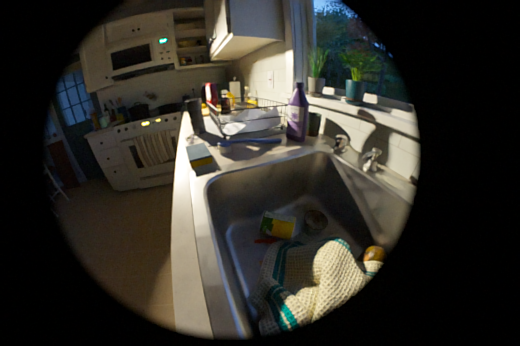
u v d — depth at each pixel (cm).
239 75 138.9
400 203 20.0
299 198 51.5
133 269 77.7
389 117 26.1
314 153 44.1
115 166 138.2
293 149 45.9
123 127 123.4
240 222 46.0
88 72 105.9
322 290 17.5
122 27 98.0
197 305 11.9
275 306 19.1
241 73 132.5
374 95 36.0
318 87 51.8
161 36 113.2
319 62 50.0
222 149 46.6
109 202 143.4
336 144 42.8
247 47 85.6
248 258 34.9
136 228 113.6
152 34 109.6
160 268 81.8
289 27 54.0
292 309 16.3
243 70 125.9
